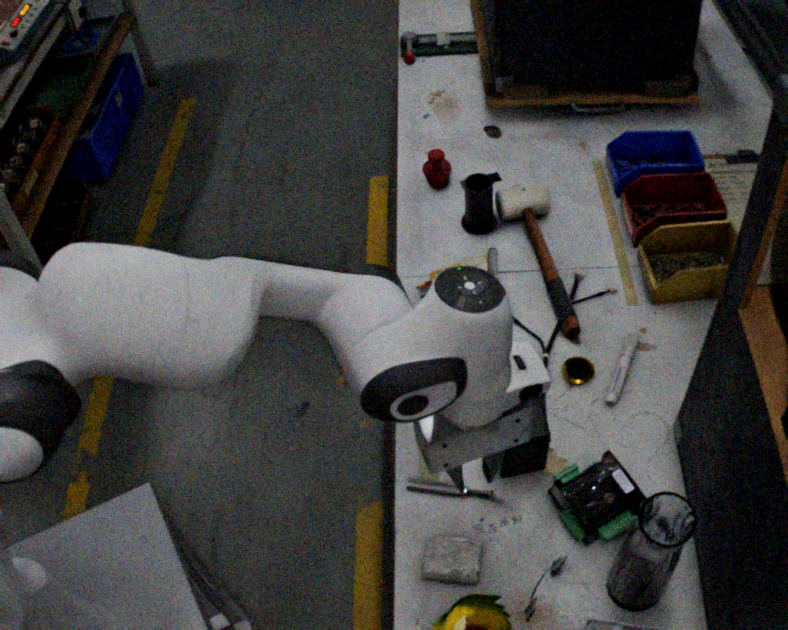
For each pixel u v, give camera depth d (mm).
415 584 984
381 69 3144
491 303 755
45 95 2642
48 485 2030
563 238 1348
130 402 2192
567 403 1138
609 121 1547
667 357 1171
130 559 1113
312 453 2042
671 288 1207
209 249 2559
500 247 1346
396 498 1067
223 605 1530
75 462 2074
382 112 2948
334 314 820
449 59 1734
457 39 1752
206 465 2042
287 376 2207
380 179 2699
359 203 2631
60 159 2370
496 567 988
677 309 1228
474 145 1527
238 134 2949
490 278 780
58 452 2099
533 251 1334
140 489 1191
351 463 2014
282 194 2697
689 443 1006
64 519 1958
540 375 875
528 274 1302
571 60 1460
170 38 3524
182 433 2112
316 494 1964
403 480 1083
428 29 1829
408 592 977
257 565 1849
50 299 560
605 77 1487
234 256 733
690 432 1001
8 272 616
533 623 933
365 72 3139
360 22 3416
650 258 1295
